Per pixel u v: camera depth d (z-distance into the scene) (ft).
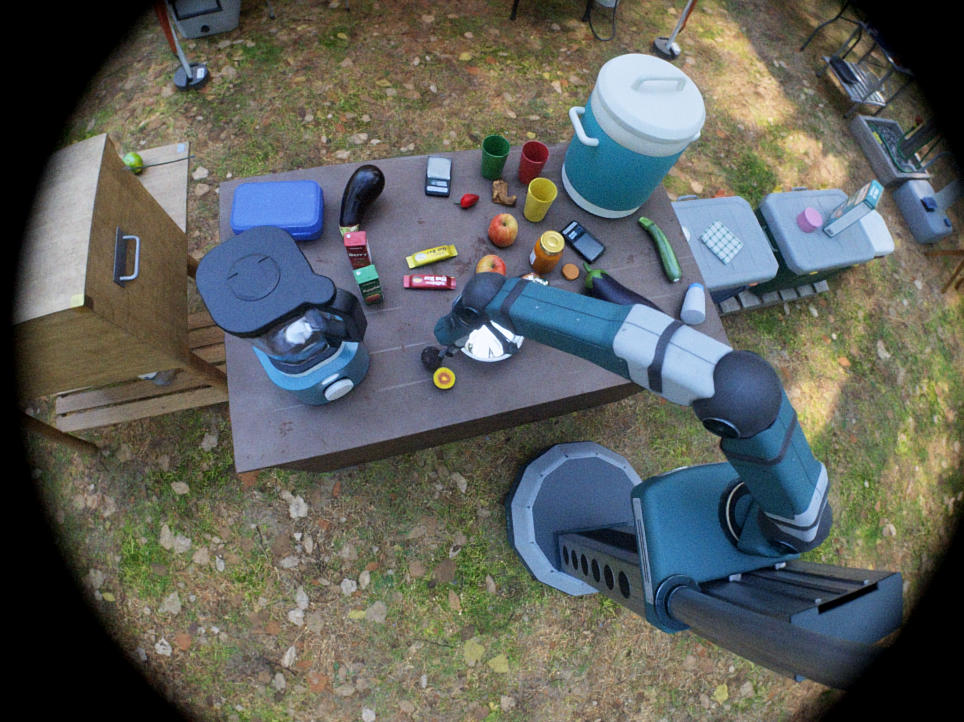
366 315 3.270
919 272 8.553
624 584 3.134
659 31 9.462
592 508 5.029
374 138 7.154
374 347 3.204
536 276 3.413
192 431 5.296
